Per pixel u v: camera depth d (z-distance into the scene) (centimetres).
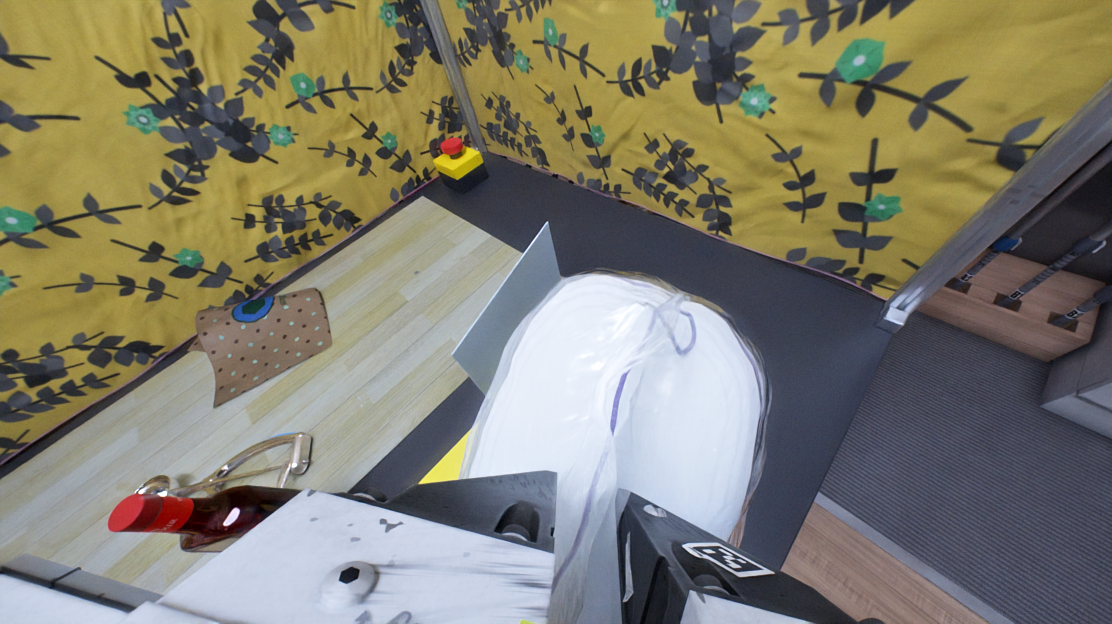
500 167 69.9
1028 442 88.3
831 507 87.1
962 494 84.4
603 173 55.6
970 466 87.4
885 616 74.9
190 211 47.9
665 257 48.2
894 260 35.8
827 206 36.7
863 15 25.9
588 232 53.9
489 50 55.4
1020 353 100.9
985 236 27.9
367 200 64.0
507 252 54.1
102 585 5.0
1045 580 73.8
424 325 48.1
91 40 36.0
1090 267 97.6
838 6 26.4
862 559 80.8
